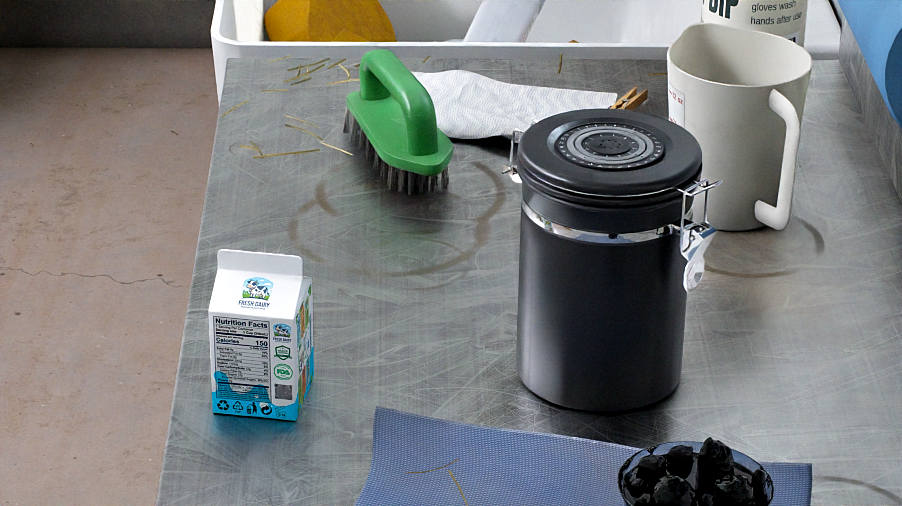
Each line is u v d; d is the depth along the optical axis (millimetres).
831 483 1517
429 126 1866
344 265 1776
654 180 1509
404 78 1890
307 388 1605
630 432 1569
